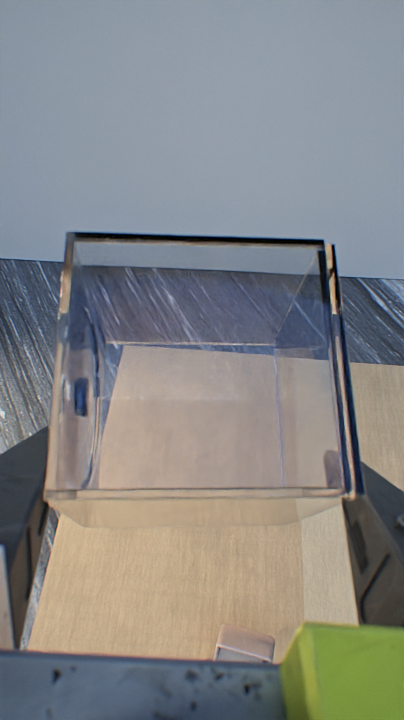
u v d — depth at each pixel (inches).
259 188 20.37
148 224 21.98
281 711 3.42
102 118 18.50
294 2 15.47
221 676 3.53
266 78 17.17
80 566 15.99
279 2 15.49
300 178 19.94
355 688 3.08
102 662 3.49
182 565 16.07
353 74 16.94
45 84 17.69
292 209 21.04
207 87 17.49
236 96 17.67
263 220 21.53
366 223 21.39
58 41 16.63
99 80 17.49
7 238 22.96
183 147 19.20
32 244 23.15
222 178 20.11
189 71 17.12
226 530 16.73
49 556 16.29
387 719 2.98
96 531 16.62
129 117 18.42
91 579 15.78
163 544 16.43
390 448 18.55
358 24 15.83
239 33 16.18
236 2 15.54
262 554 16.31
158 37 16.38
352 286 23.37
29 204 21.50
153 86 17.55
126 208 21.41
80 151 19.54
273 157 19.33
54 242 23.00
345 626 3.40
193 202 21.02
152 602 15.44
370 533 5.49
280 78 17.15
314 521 16.96
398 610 4.78
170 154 19.44
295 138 18.72
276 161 19.45
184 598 15.53
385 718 2.98
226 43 16.42
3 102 18.25
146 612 15.28
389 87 17.20
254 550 16.38
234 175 19.98
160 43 16.51
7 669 3.37
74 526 16.70
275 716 3.40
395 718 2.99
